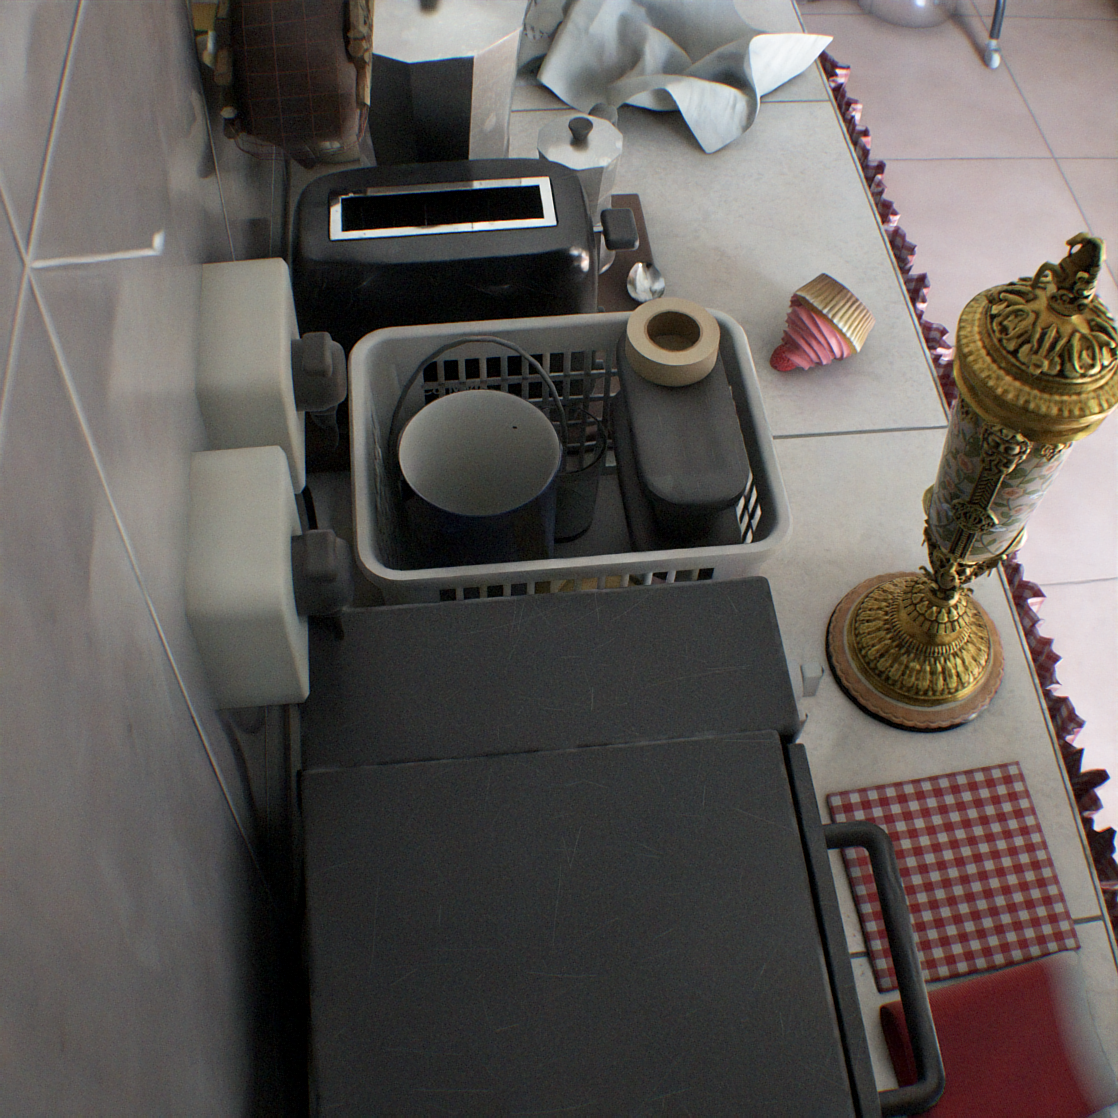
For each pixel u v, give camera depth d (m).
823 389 1.077
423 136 0.935
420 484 0.872
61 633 0.383
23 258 0.366
